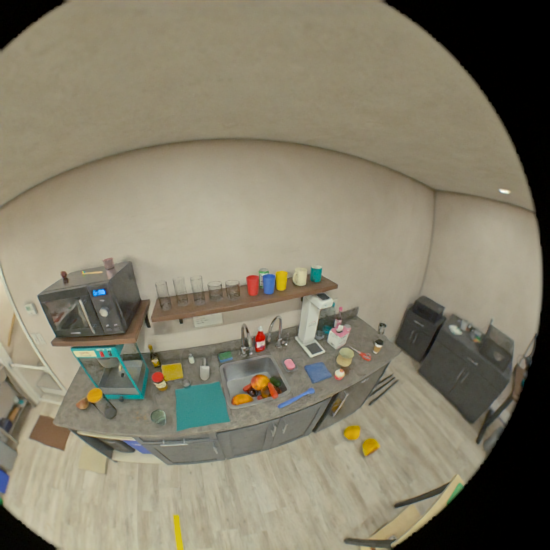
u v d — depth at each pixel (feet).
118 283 2.514
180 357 4.237
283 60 0.780
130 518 1.570
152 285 3.550
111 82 0.800
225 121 2.086
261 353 4.256
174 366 3.965
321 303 3.398
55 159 1.736
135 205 2.971
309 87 1.123
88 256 3.087
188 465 3.532
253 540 1.239
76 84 0.623
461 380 2.174
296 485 2.614
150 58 0.667
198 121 2.007
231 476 3.185
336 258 4.123
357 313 4.964
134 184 2.833
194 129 2.263
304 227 3.691
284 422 3.013
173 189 3.007
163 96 1.261
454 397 2.226
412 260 4.957
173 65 0.815
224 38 0.563
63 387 4.070
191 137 2.572
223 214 3.327
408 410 3.324
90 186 2.644
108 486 2.362
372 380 3.393
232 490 2.762
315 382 3.149
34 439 2.729
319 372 3.359
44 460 2.189
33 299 3.050
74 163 2.213
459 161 1.123
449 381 2.719
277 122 2.108
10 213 2.239
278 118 1.970
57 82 0.480
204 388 3.401
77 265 3.089
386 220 4.055
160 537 1.207
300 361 3.807
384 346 3.505
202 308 3.123
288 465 3.269
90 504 1.541
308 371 3.440
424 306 4.847
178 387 3.452
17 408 3.210
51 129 1.024
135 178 2.797
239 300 3.275
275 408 2.799
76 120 1.122
